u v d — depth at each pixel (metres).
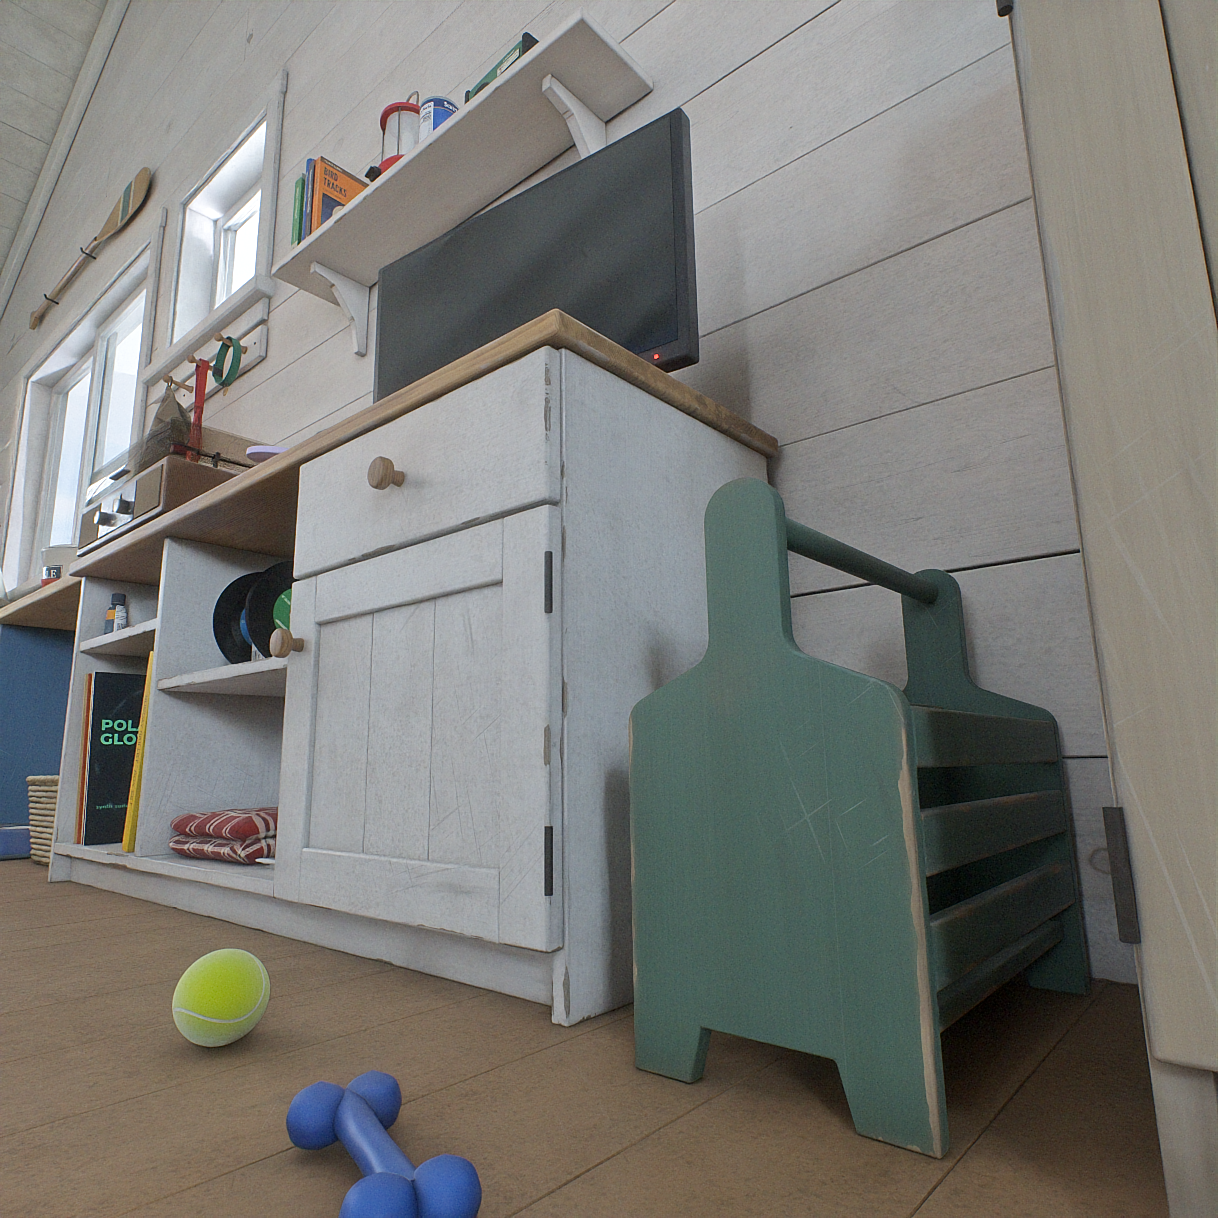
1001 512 0.835
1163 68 0.355
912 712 0.460
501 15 1.584
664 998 0.523
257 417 2.076
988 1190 0.375
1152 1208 0.359
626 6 1.339
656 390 0.816
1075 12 0.381
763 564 0.519
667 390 0.824
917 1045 0.418
